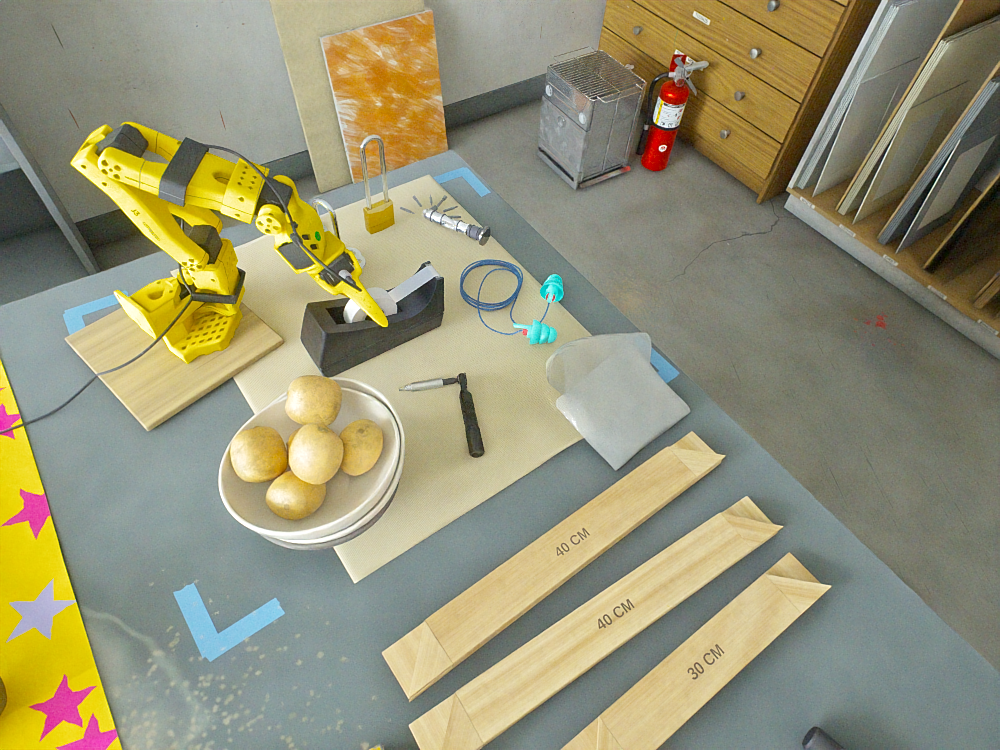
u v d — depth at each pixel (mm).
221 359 740
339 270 678
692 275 2182
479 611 581
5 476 651
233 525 634
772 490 691
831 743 531
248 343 756
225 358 741
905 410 1892
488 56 2495
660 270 2188
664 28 2418
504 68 2580
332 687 554
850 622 612
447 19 2285
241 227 889
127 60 1803
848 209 2247
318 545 559
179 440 687
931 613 622
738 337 2026
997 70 1729
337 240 680
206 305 748
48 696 536
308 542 546
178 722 533
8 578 592
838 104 2090
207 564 610
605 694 562
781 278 2197
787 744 548
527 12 2461
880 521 1674
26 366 732
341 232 892
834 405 1888
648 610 590
